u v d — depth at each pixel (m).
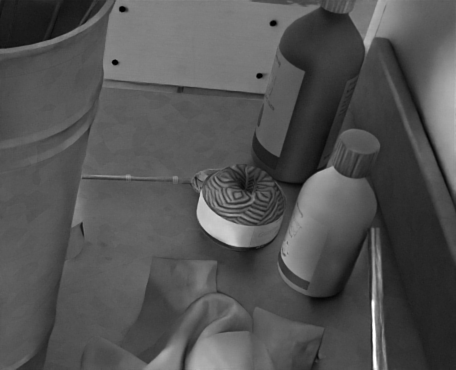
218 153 0.950
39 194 0.553
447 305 0.741
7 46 0.621
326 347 0.776
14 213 0.553
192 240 0.856
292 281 0.813
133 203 0.887
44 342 0.693
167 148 0.950
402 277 0.836
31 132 0.511
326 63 0.826
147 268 0.827
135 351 0.756
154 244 0.849
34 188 0.546
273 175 0.921
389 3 0.980
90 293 0.801
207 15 1.033
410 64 0.909
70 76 0.503
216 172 0.859
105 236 0.852
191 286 0.751
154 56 1.073
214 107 1.006
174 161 0.936
